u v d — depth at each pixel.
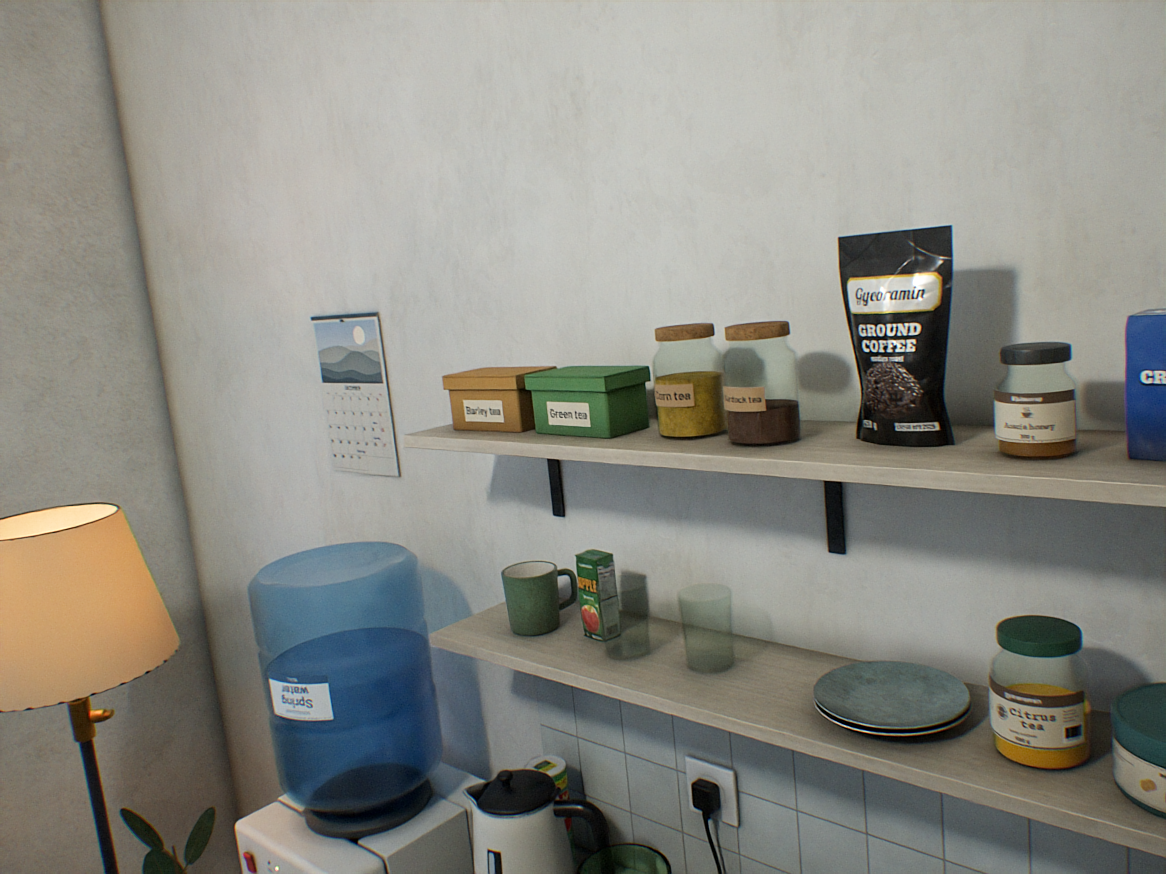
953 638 1.142
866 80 1.085
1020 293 1.020
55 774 2.229
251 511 2.207
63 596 1.528
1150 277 0.938
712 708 1.141
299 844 1.555
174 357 2.314
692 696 1.177
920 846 1.212
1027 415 0.887
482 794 1.462
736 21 1.177
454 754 1.859
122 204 2.286
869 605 1.207
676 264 1.303
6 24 2.096
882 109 1.079
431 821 1.582
